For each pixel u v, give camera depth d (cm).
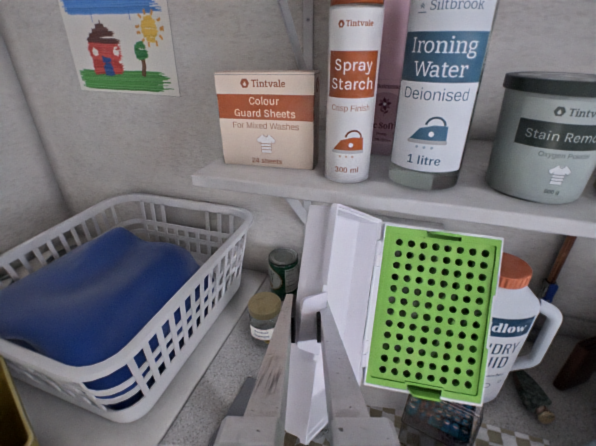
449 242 24.4
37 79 83.9
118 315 57.5
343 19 32.2
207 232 85.1
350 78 34.5
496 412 54.4
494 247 23.9
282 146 44.3
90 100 81.5
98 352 53.4
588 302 64.6
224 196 82.1
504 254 47.7
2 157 85.6
